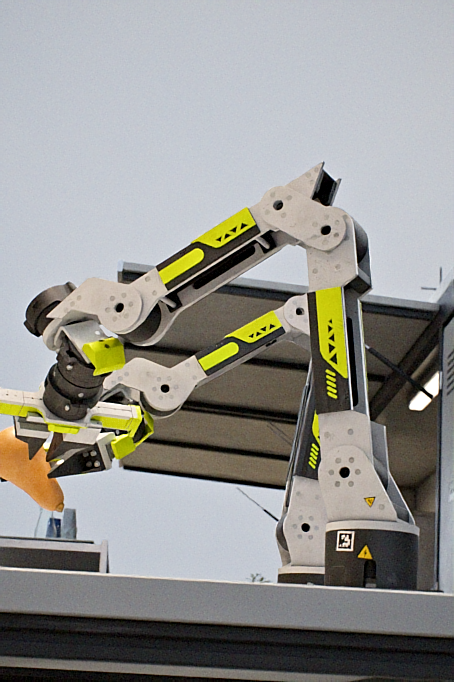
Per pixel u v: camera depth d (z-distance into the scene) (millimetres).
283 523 2056
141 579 1188
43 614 1188
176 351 7732
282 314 2117
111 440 1958
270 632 1195
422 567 8437
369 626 1190
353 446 1616
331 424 1637
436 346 7405
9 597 1178
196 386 2134
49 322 1802
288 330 2113
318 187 1719
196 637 1190
